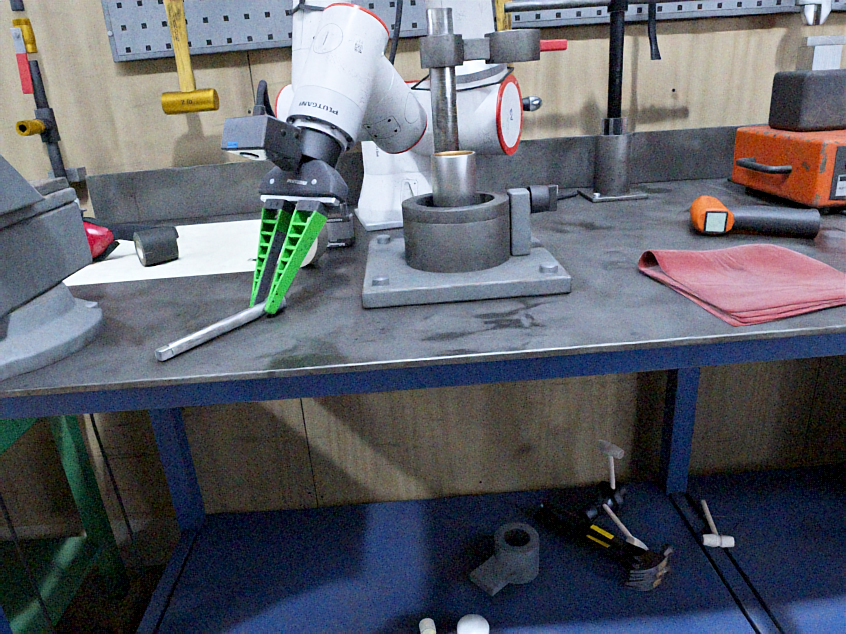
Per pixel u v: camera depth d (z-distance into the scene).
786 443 1.472
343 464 1.457
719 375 1.399
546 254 0.707
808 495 1.341
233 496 1.482
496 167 1.185
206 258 0.886
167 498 1.479
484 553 1.258
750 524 1.273
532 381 1.391
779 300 0.555
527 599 1.138
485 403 1.408
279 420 1.409
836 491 1.345
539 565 1.215
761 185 0.980
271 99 1.159
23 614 1.199
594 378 1.392
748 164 0.953
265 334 0.591
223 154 1.193
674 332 0.525
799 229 0.757
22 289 0.567
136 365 0.543
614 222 0.912
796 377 1.407
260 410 1.398
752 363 1.390
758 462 1.490
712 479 1.423
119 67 1.130
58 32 1.105
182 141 1.182
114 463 1.440
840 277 0.606
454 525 1.345
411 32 1.106
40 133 1.097
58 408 0.580
